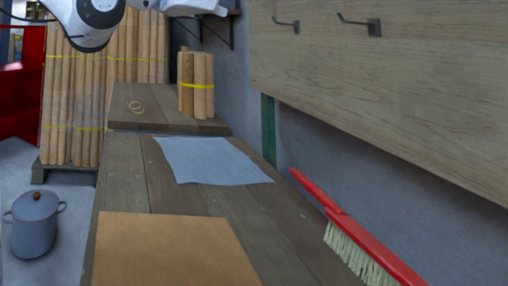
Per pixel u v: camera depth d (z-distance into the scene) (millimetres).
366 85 455
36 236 1253
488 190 301
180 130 1058
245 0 1107
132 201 581
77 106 1904
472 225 378
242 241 481
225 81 1294
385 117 421
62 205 1622
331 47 534
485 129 305
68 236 1387
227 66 1276
